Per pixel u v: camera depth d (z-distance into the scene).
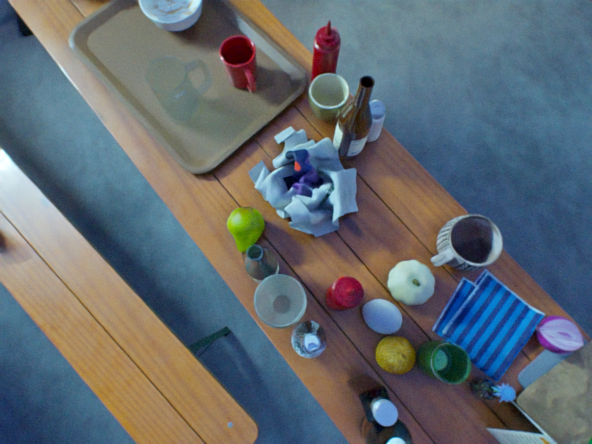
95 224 1.667
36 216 1.189
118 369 1.073
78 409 1.484
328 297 0.733
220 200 0.876
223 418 1.037
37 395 1.499
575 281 1.569
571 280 1.571
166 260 1.622
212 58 0.966
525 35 1.864
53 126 1.789
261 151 0.904
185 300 1.579
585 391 0.759
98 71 0.946
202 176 0.891
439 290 0.817
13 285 1.137
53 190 1.710
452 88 1.800
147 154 0.908
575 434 0.741
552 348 0.738
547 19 1.884
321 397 0.769
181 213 0.870
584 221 1.631
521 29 1.873
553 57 1.831
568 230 1.622
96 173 1.726
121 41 0.984
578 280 1.570
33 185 1.214
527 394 0.756
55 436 1.462
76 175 1.726
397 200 0.868
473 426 0.751
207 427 1.032
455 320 0.797
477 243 0.832
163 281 1.600
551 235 1.618
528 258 1.596
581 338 0.742
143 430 1.033
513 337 0.785
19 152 1.759
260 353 1.522
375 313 0.750
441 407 0.761
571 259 1.592
